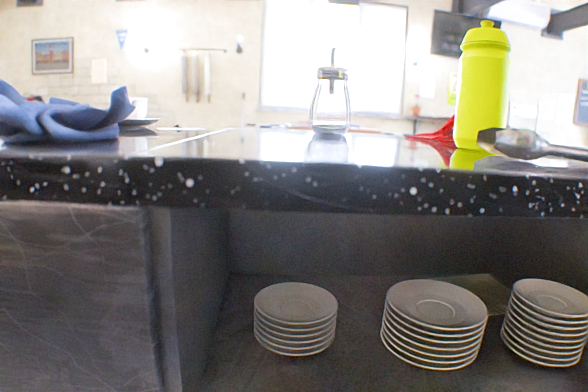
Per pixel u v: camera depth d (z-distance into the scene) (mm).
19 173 216
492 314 553
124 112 332
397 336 445
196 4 3875
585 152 344
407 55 4119
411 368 426
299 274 704
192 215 355
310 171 226
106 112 311
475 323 395
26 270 253
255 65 4071
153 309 276
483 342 477
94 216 246
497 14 3884
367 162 233
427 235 699
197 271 386
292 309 471
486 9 3650
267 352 455
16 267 252
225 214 621
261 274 696
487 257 719
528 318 415
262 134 531
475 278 699
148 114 4117
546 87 4270
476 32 432
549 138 4429
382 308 581
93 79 3984
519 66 4195
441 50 4035
